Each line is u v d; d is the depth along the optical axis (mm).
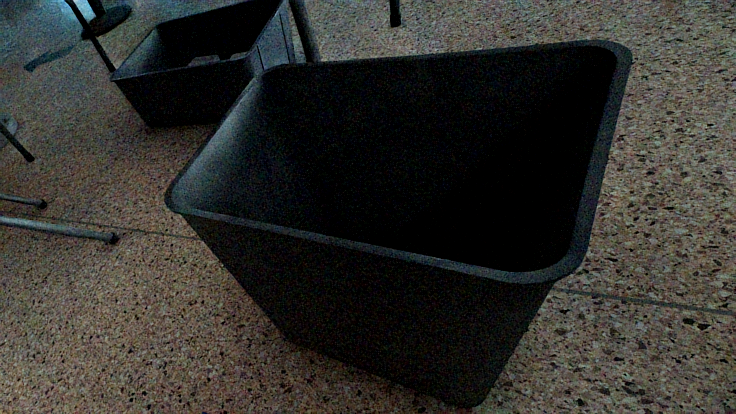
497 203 529
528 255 535
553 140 437
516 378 559
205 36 1373
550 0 1015
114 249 1063
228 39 1346
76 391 827
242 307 801
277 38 1152
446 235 615
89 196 1273
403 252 310
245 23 1281
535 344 575
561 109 413
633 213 637
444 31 1104
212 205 530
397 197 611
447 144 504
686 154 664
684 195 627
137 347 837
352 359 613
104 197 1237
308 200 708
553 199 455
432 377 509
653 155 682
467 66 428
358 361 607
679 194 631
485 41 1014
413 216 622
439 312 359
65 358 893
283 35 1184
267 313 628
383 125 532
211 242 488
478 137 478
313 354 687
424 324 394
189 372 756
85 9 2800
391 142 545
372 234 703
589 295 589
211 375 735
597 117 336
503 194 515
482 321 336
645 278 578
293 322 601
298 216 701
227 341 766
